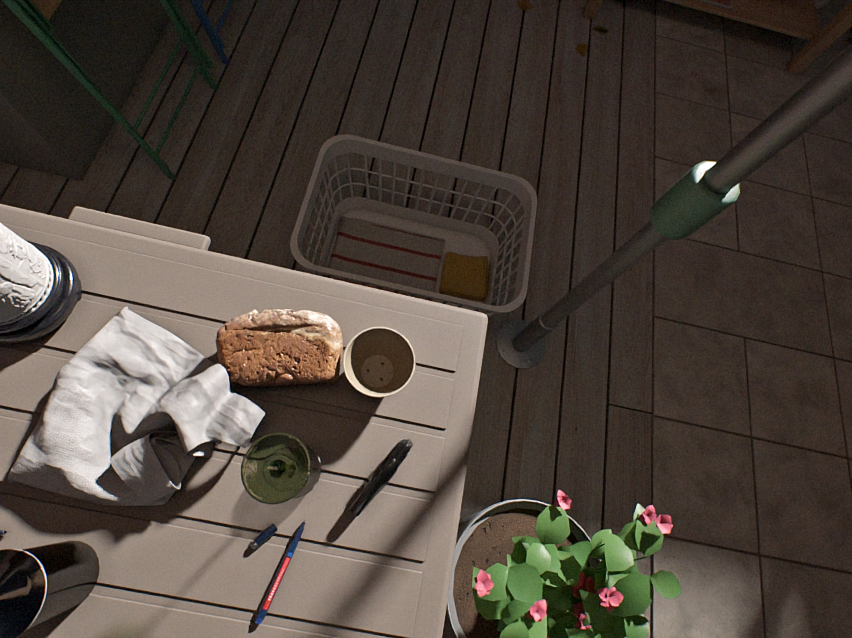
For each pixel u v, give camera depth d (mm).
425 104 1618
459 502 663
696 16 1981
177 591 578
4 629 448
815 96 468
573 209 1554
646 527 705
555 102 1704
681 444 1329
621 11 1925
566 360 1367
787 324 1517
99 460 588
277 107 1529
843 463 1378
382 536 630
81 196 1333
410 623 600
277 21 1653
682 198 636
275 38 1626
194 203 1374
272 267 742
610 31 1874
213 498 617
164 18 1558
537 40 1800
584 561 732
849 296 1590
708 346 1449
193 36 1354
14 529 576
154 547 590
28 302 600
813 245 1644
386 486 654
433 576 624
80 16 1212
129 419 607
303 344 624
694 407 1373
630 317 1445
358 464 656
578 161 1626
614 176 1625
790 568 1253
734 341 1468
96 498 569
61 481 564
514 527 926
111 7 1312
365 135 1540
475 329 753
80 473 568
